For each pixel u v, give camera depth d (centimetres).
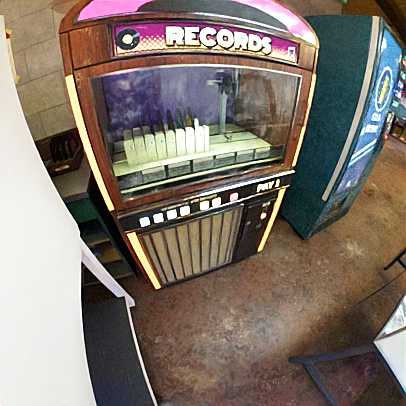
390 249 129.4
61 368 19.7
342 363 66.4
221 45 40.8
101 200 89.3
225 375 74.5
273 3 33.7
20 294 20.2
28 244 27.9
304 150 125.1
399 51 49.1
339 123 89.6
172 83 94.0
